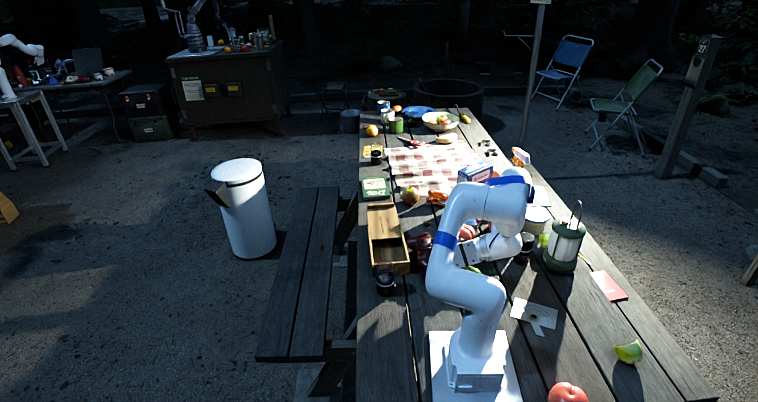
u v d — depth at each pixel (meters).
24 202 3.155
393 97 3.825
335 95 5.355
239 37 4.253
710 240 2.433
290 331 1.397
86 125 4.965
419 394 0.878
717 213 2.708
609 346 0.935
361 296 1.130
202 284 2.235
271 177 3.415
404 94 3.908
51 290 2.192
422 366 0.917
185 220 2.847
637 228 2.588
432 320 1.042
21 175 3.650
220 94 3.977
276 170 3.533
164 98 4.209
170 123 4.338
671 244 2.418
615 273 1.598
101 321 1.983
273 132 4.385
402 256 1.276
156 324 1.969
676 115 2.953
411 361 0.931
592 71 6.337
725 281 2.095
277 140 4.168
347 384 1.665
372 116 2.506
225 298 2.138
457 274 0.783
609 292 1.491
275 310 1.488
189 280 2.270
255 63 3.831
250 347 1.845
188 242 2.605
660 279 2.143
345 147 3.938
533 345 0.954
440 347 0.954
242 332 1.927
